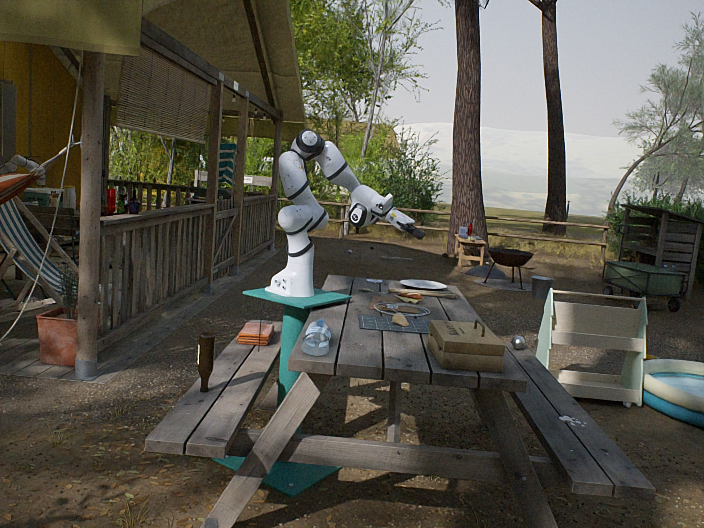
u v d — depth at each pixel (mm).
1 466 2448
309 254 2556
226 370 2533
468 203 11194
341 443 2037
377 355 1906
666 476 2872
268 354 2803
